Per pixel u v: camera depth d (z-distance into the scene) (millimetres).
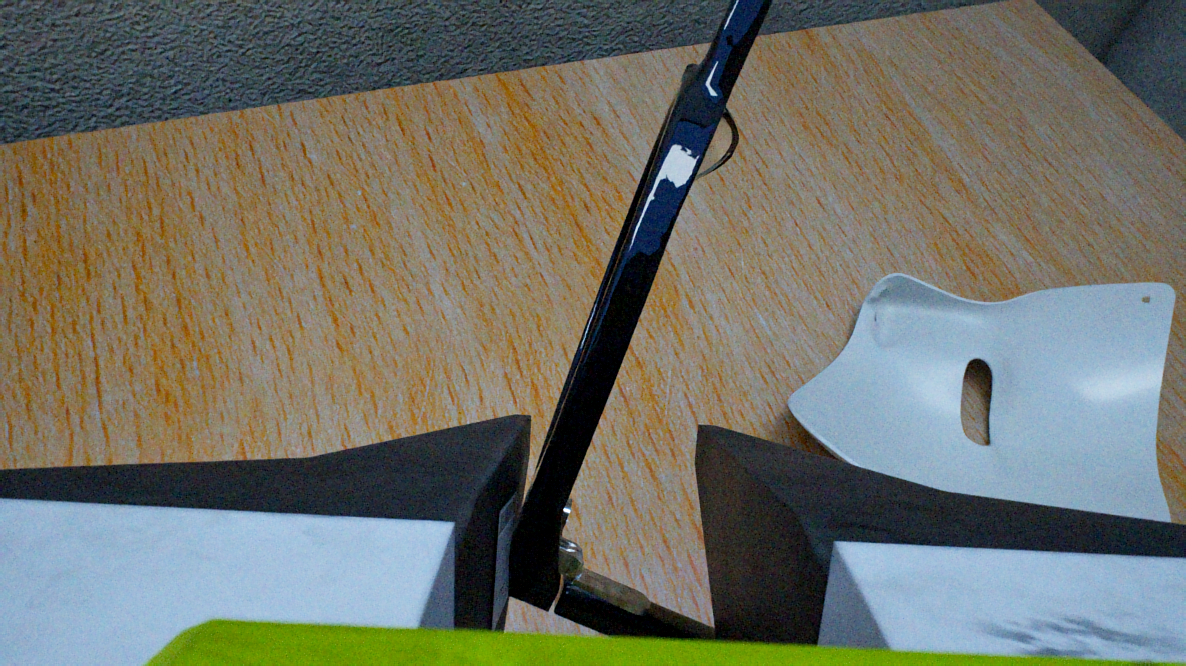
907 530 58
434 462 71
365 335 329
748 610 73
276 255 346
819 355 356
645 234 77
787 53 483
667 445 320
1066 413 349
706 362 346
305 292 337
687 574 291
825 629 51
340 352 323
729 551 84
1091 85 509
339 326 330
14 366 300
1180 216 447
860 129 451
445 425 311
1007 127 471
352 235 358
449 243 363
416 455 74
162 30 407
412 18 456
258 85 453
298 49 445
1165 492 340
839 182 423
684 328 354
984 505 66
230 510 54
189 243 343
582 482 306
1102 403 348
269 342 321
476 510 59
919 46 507
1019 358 356
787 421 334
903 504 65
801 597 57
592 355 78
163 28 407
